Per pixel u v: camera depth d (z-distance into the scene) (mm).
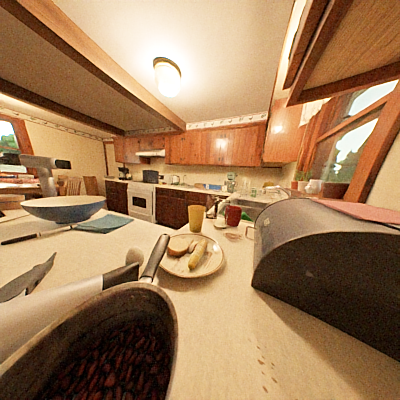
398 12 217
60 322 156
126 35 1005
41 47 1251
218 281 297
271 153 1397
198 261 328
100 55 1122
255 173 2276
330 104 1067
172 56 1099
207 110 1855
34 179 2857
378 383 194
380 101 608
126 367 167
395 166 421
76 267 322
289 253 246
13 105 2583
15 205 702
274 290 269
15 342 162
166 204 2506
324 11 211
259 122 1849
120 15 909
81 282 210
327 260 225
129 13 891
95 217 637
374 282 209
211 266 328
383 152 451
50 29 920
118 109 2070
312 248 230
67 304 187
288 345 205
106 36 1038
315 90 329
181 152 2513
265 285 275
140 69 1259
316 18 214
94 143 3852
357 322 225
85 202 683
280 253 253
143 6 851
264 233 372
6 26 1164
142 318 205
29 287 241
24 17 900
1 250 389
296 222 301
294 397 168
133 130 2967
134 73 1314
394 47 261
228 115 1965
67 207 497
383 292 208
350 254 213
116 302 192
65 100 2042
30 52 1331
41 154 3074
